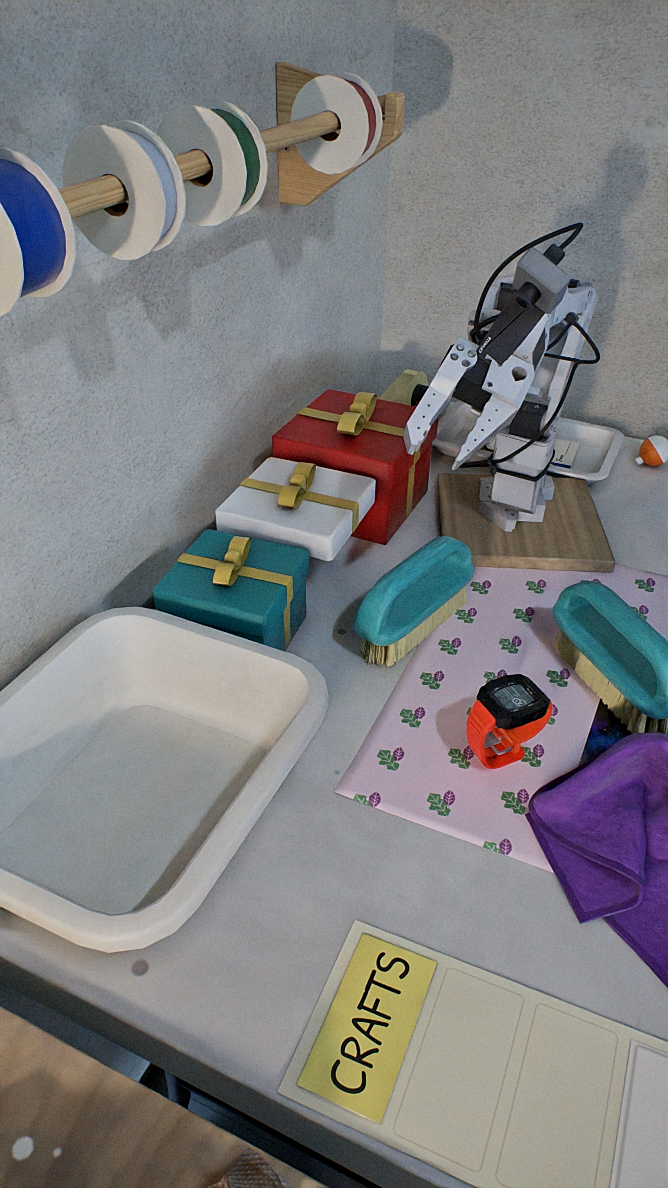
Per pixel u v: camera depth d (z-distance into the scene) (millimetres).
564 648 751
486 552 863
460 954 531
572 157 978
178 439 801
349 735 679
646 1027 496
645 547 902
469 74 976
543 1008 503
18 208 396
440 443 1041
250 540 751
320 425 901
